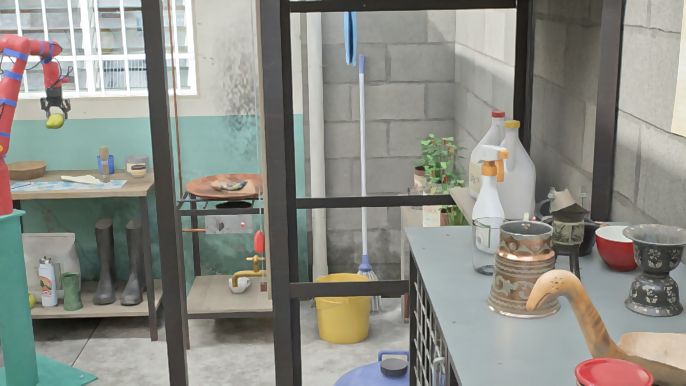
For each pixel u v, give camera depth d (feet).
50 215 14.758
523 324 4.539
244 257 15.069
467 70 13.187
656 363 3.701
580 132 7.592
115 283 14.533
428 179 13.186
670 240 4.737
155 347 13.452
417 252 5.773
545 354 4.172
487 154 5.594
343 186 14.821
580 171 7.621
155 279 15.036
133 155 14.306
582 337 4.361
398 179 14.822
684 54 5.395
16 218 11.546
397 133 14.617
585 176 7.481
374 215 14.972
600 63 6.505
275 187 6.665
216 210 12.788
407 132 14.618
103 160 13.403
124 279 15.097
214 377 12.389
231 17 14.018
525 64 9.292
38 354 13.177
